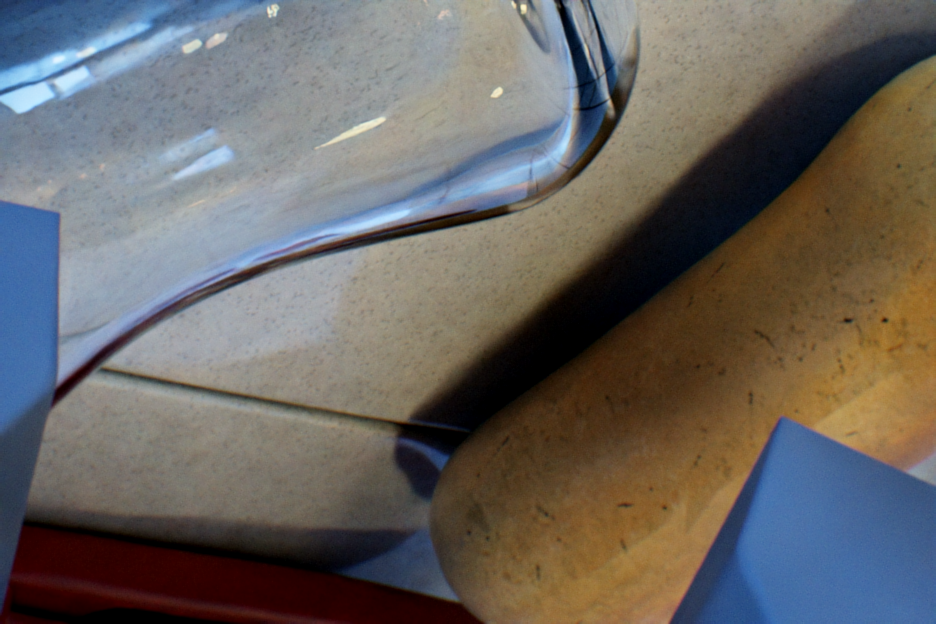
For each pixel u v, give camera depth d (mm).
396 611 324
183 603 296
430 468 326
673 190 298
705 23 273
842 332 272
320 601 315
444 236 282
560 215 290
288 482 311
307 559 331
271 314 278
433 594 360
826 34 287
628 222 299
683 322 287
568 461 290
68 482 287
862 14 287
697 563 288
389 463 319
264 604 306
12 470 90
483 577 295
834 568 99
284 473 309
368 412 306
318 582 319
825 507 107
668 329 289
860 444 276
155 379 280
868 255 270
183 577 300
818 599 95
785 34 282
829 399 273
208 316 272
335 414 305
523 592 292
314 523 324
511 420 303
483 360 309
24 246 108
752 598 93
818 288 275
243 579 308
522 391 321
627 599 290
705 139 292
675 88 280
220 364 281
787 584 95
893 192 270
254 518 315
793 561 98
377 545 338
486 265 291
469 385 312
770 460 111
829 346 273
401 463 321
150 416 283
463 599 301
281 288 274
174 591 296
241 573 309
